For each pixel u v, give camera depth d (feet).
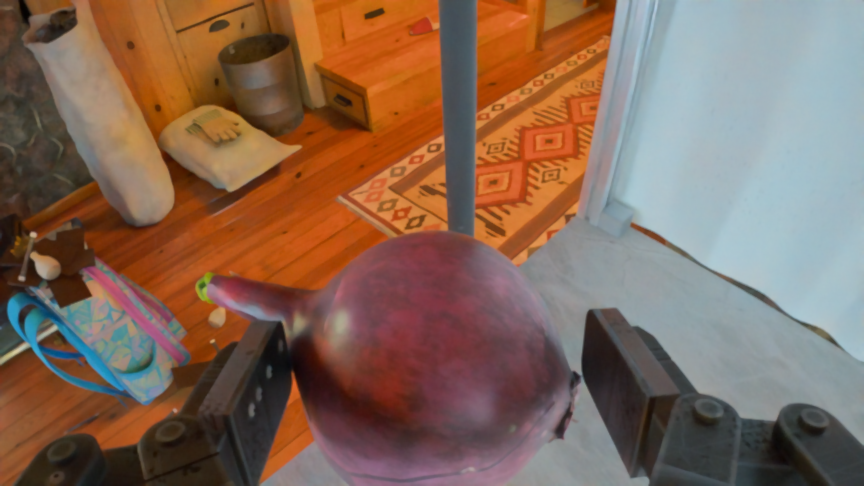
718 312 1.536
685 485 0.189
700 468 0.216
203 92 6.743
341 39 7.201
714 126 1.409
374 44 7.228
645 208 1.785
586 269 1.700
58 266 3.014
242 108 6.513
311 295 0.412
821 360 1.370
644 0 1.236
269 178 6.136
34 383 4.009
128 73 5.817
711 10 1.229
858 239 1.211
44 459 0.218
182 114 6.670
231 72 6.057
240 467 0.283
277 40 6.686
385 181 5.960
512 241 5.145
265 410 0.329
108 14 5.267
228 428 0.272
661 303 1.577
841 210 1.222
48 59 3.947
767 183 1.359
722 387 1.341
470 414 0.306
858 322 1.321
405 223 5.408
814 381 1.322
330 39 7.060
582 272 1.691
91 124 4.479
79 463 0.218
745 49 1.214
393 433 0.307
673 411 0.257
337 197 5.778
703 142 1.468
